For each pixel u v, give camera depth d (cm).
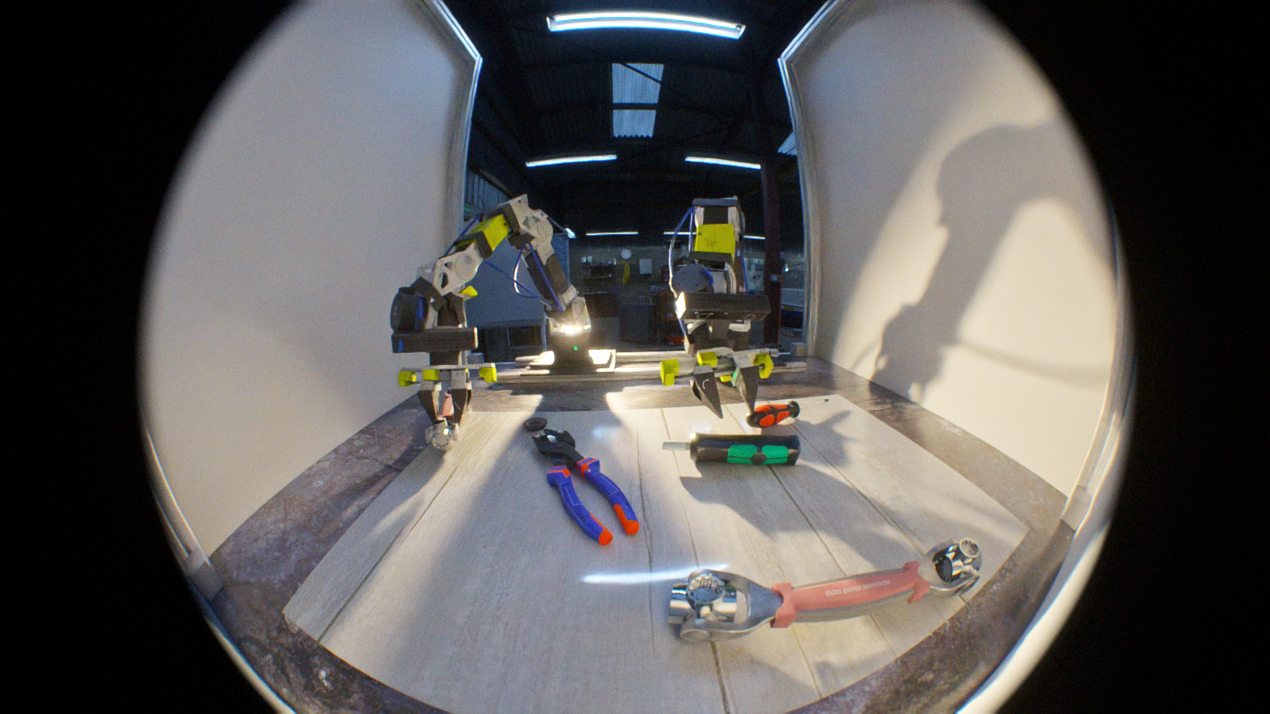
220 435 10.2
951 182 27.0
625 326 531.9
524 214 50.0
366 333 42.6
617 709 9.0
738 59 368.3
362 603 11.6
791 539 21.3
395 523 21.4
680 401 54.5
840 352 71.7
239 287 13.6
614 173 812.3
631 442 40.3
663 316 481.0
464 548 20.6
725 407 50.4
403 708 5.5
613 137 656.4
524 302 268.5
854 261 61.7
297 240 23.0
